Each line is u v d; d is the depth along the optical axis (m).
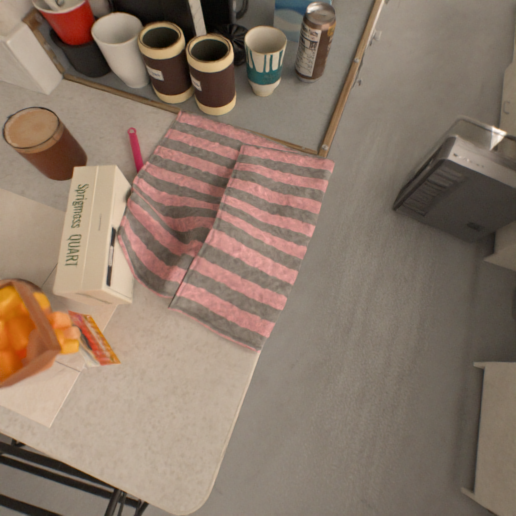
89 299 0.392
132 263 0.439
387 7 2.188
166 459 0.370
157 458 0.370
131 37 0.567
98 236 0.374
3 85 0.596
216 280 0.427
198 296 0.431
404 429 1.183
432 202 1.363
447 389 1.241
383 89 1.878
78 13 0.500
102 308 0.435
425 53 2.011
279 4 0.603
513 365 1.064
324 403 1.211
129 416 0.386
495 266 1.450
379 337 1.313
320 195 0.503
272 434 1.167
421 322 1.342
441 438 1.174
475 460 1.149
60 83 0.601
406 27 2.108
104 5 0.560
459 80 1.922
